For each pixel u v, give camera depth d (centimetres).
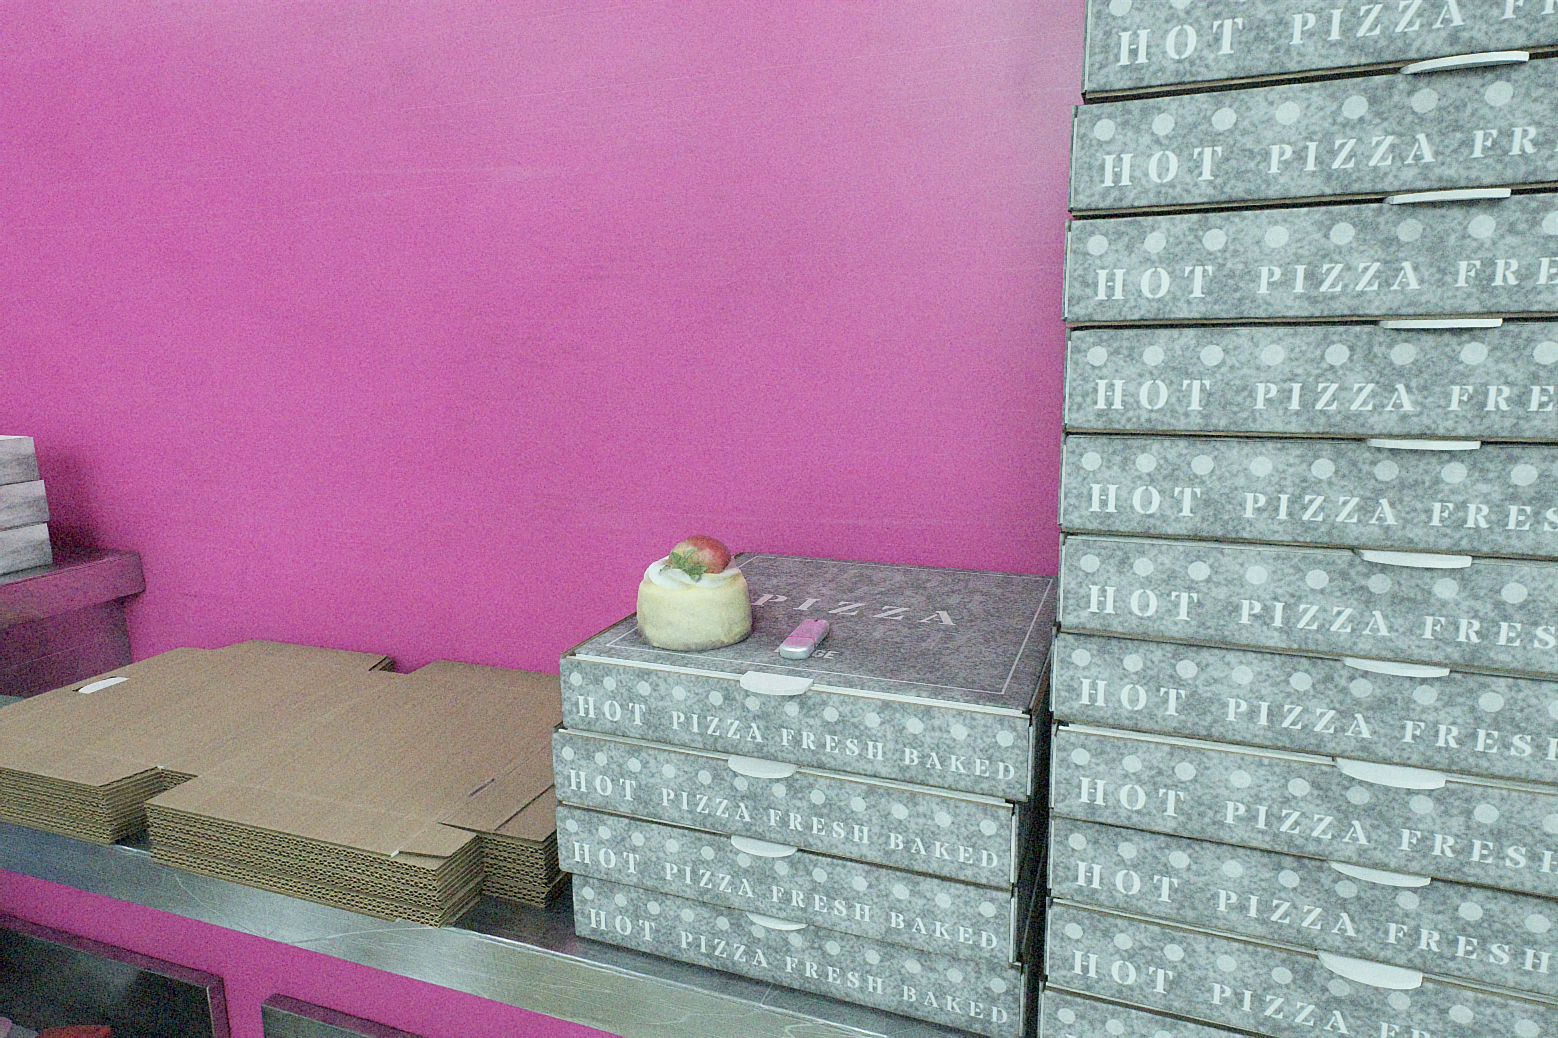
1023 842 54.8
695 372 88.7
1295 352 42.5
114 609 122.1
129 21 104.6
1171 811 48.2
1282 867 47.4
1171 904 49.7
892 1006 57.8
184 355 111.3
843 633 65.2
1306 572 44.2
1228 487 44.9
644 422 91.6
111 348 115.2
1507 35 38.3
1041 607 70.1
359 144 97.1
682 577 62.6
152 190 108.1
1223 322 43.8
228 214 104.9
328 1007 124.1
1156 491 46.1
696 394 89.1
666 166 85.9
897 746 54.2
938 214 78.3
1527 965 44.3
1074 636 49.0
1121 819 49.2
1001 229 76.8
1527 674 42.9
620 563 95.6
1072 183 45.2
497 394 97.0
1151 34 42.4
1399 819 44.7
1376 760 45.3
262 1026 129.5
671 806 60.1
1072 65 72.8
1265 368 43.1
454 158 93.5
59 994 140.6
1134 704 48.5
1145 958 50.5
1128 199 44.1
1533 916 43.9
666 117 85.0
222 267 106.7
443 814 72.0
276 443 108.9
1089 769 49.3
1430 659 43.2
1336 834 45.7
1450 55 39.1
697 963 62.4
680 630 62.0
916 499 83.5
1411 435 41.8
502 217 92.9
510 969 66.0
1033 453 79.2
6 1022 123.1
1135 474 46.2
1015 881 53.1
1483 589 41.9
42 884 141.2
